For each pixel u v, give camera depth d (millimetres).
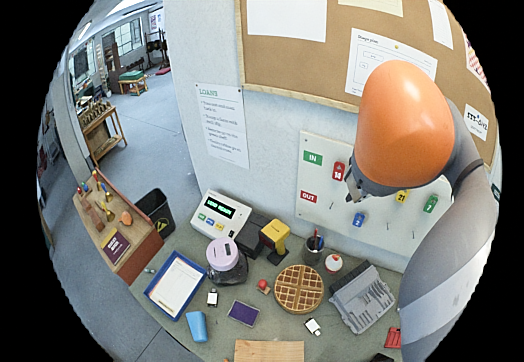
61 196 2312
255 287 747
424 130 154
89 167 2631
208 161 942
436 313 78
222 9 509
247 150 777
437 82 340
